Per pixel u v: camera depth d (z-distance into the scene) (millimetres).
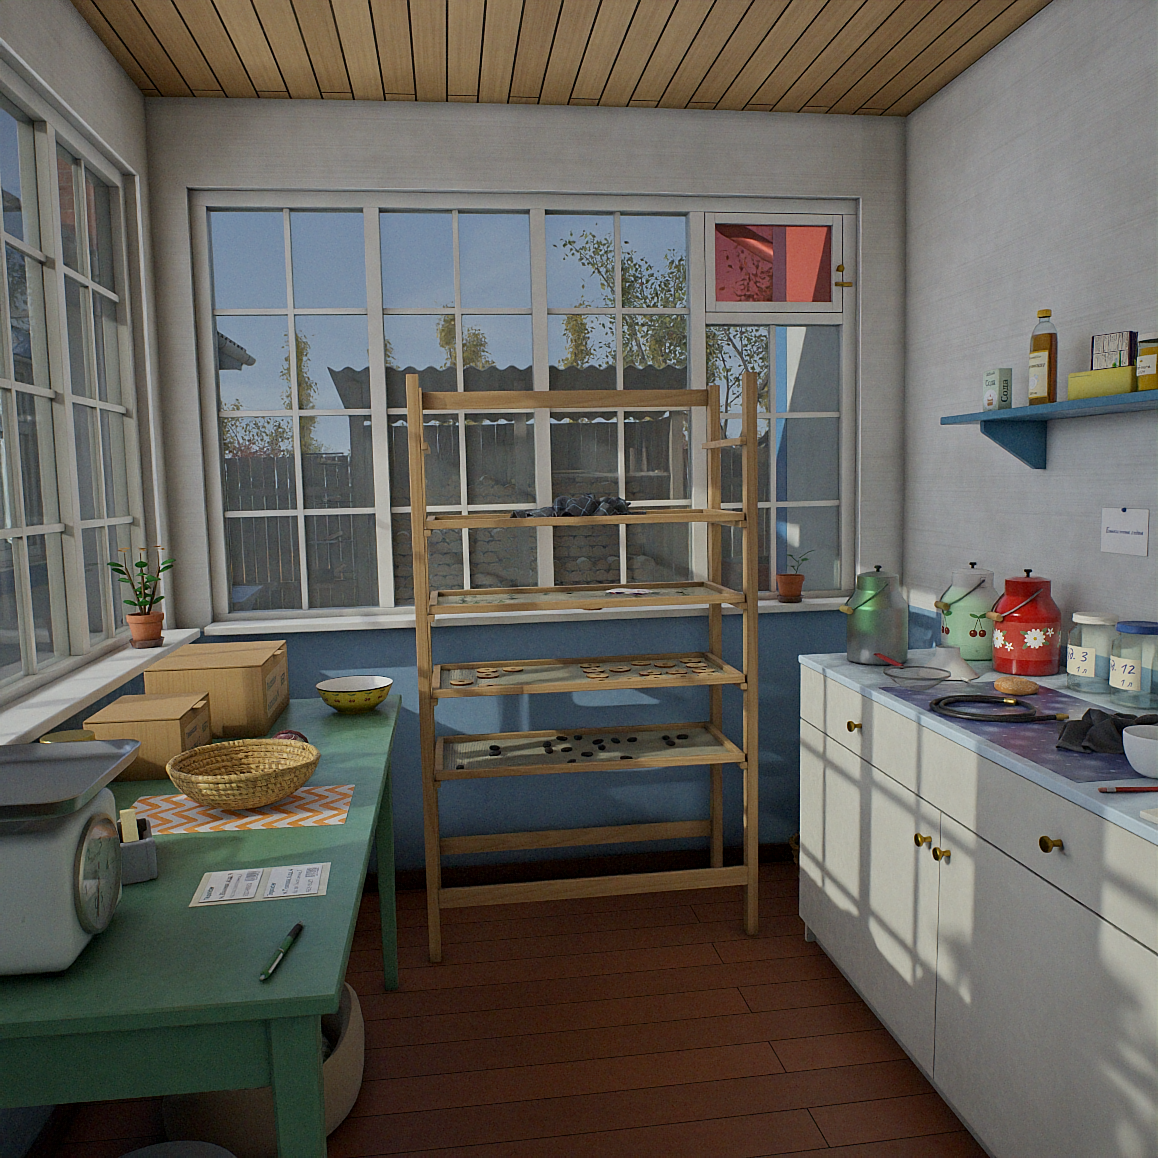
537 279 2943
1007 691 2043
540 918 2810
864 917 2200
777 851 3179
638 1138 1852
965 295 2708
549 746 2789
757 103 2878
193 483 2834
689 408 3065
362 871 1316
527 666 2871
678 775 3124
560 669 2814
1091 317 2179
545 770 2553
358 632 2942
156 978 1031
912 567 3087
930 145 2864
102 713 1778
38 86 2030
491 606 2490
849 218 3052
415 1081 2047
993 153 2538
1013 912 1599
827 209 3039
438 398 2780
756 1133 1857
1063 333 2282
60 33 2096
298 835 1453
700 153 2931
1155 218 1966
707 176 2941
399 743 2993
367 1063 2114
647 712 3088
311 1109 1033
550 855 3094
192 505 2840
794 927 2715
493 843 2936
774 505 3133
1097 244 2147
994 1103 1671
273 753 1713
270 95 2732
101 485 2446
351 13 2264
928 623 2995
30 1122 1766
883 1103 1936
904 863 1992
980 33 2429
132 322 2670
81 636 2231
